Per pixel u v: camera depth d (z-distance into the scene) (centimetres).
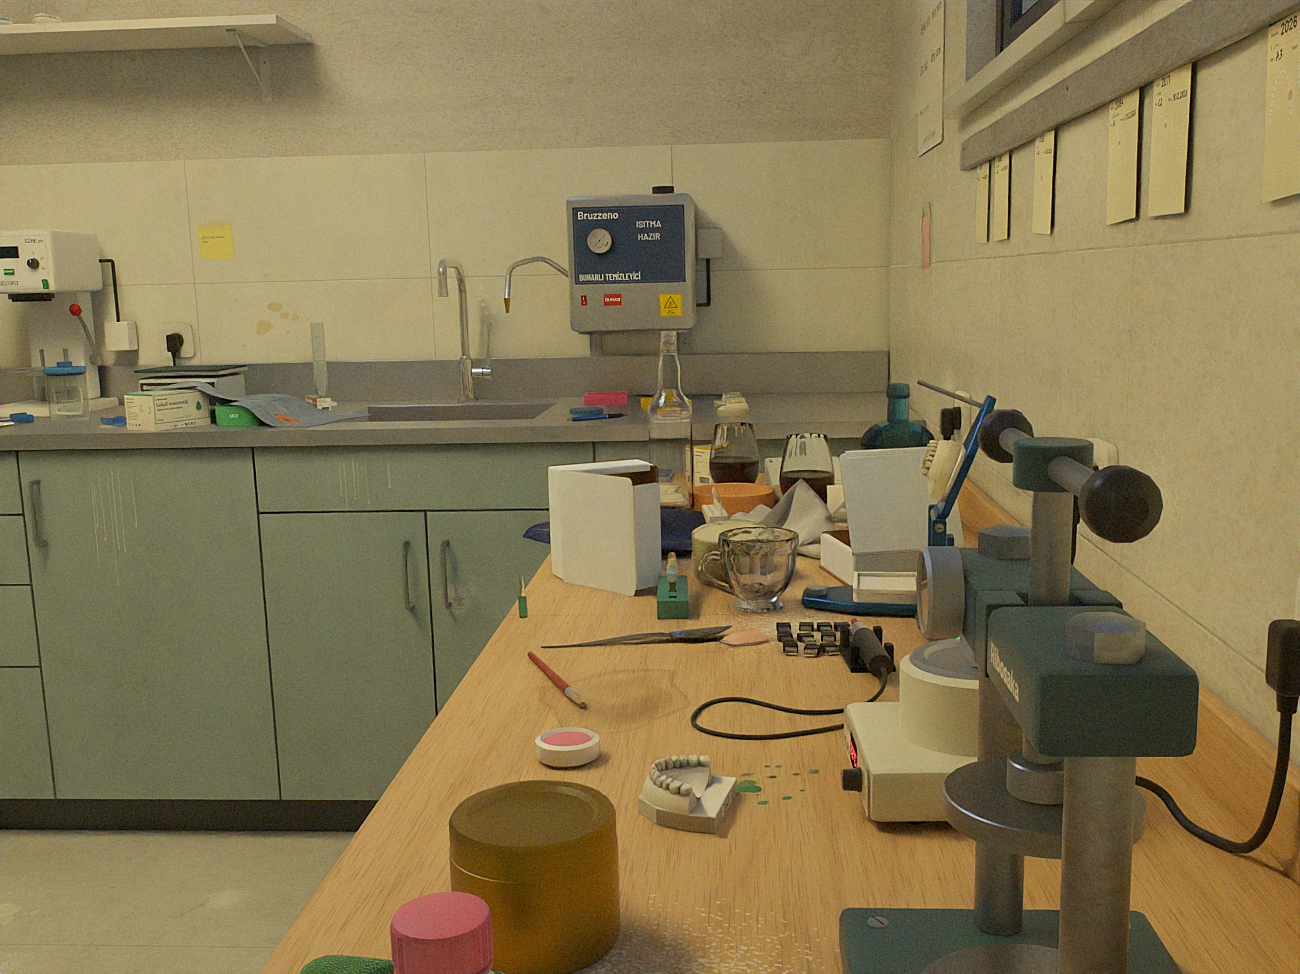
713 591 154.6
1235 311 91.4
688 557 173.9
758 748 102.5
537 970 69.0
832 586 155.7
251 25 278.7
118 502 259.4
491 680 121.8
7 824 281.1
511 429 249.8
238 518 258.3
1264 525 86.8
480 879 68.8
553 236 305.5
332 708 264.2
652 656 128.4
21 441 256.8
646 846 85.2
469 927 41.4
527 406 298.5
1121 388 119.0
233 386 295.9
